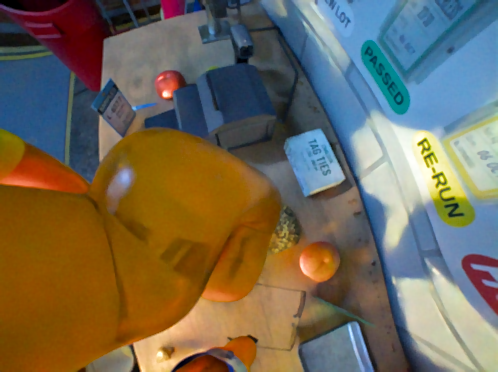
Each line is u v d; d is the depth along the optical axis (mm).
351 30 345
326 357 423
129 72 633
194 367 222
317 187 474
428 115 256
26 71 1846
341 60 441
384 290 459
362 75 372
